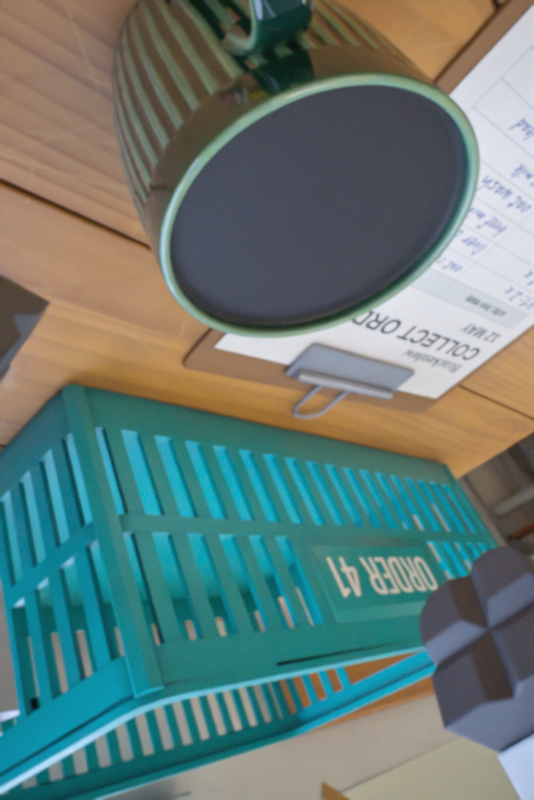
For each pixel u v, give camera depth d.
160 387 0.361
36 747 0.276
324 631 0.332
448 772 0.965
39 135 0.218
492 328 0.426
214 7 0.158
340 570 0.377
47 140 0.221
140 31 0.176
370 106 0.146
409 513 0.492
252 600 0.731
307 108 0.141
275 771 0.755
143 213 0.164
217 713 0.753
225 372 0.365
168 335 0.327
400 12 0.225
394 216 0.179
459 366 0.455
